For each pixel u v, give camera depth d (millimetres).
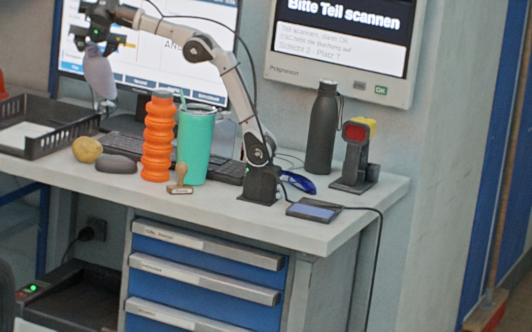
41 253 4231
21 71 4153
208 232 3372
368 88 3651
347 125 3521
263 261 3289
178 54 3711
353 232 3338
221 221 3270
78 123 3637
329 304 3613
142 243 3456
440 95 3741
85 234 4083
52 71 4058
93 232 4109
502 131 4545
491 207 4646
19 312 3740
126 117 3899
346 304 3758
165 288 3458
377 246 3441
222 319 3411
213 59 3291
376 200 3497
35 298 3786
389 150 3730
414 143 3696
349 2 3616
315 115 3607
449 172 4027
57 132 3545
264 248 3319
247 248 3327
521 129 4843
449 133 3925
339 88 3684
